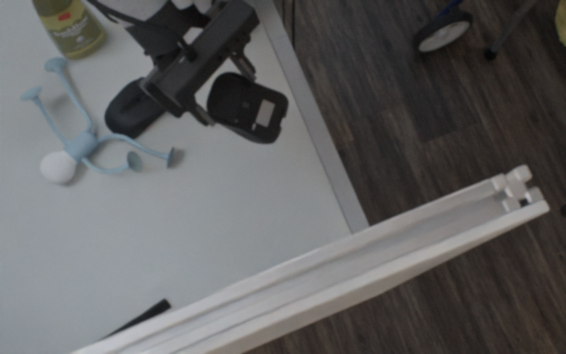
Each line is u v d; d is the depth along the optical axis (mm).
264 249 1064
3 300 1050
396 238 351
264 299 340
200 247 1066
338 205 1080
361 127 2030
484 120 2033
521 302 1913
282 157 1098
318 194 1084
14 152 1102
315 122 1114
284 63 1138
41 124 1112
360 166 2003
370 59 2079
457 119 2034
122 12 690
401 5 2118
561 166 2000
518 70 2067
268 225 1073
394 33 2097
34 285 1055
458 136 2022
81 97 1123
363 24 2105
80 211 1080
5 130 1110
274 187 1087
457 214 354
